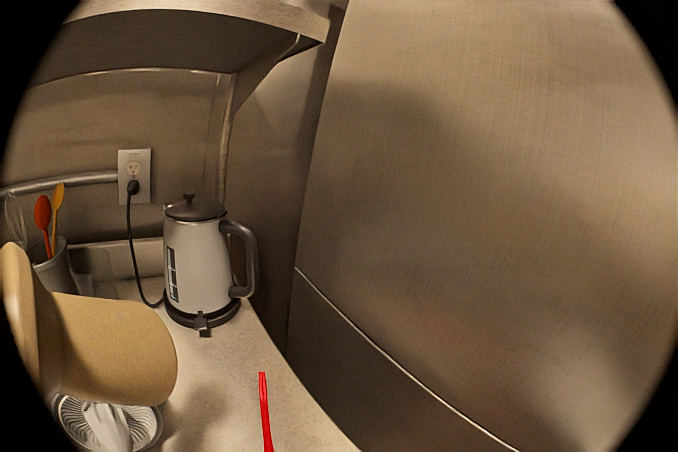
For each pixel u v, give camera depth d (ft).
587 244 0.459
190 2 0.364
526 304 0.625
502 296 0.697
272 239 2.360
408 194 0.991
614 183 0.366
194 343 1.102
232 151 1.760
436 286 0.911
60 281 0.610
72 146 0.788
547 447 0.394
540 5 0.360
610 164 0.368
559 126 0.491
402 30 0.880
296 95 1.890
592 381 0.357
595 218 0.434
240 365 1.083
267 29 0.631
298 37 0.655
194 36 0.615
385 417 1.156
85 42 0.255
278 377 1.084
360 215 1.223
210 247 1.185
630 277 0.318
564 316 0.509
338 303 1.420
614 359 0.307
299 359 1.951
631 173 0.305
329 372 1.582
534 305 0.602
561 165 0.511
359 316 1.282
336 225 1.378
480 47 0.631
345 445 0.768
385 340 1.140
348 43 1.175
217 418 0.732
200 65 1.062
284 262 2.572
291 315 1.953
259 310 2.599
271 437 0.733
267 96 1.737
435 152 0.871
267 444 0.670
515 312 0.655
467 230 0.800
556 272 0.546
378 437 1.210
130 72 0.916
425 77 0.848
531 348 0.591
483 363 0.735
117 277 1.247
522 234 0.641
